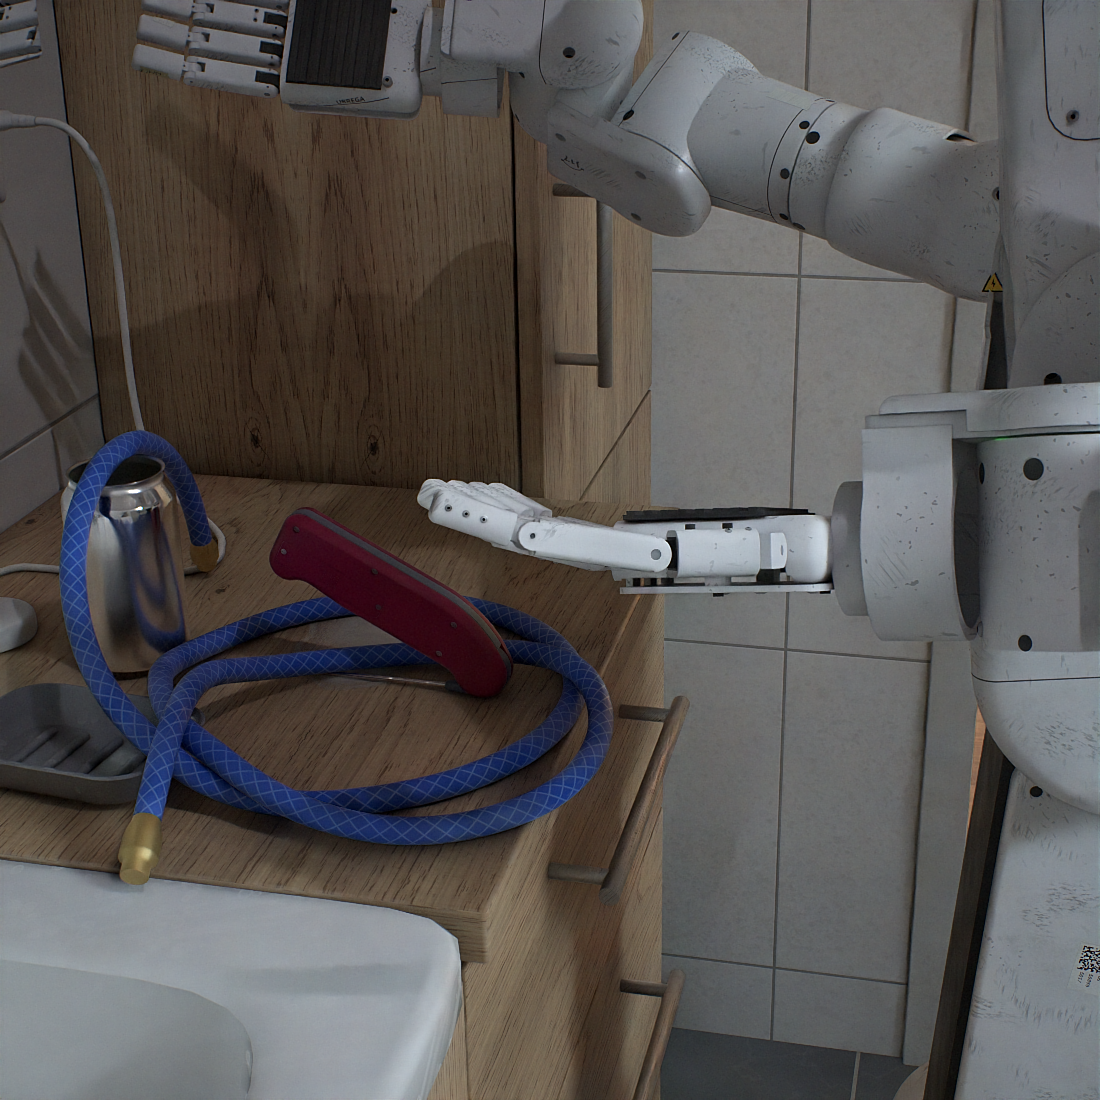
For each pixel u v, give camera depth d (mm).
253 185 1336
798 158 1015
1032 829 883
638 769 1298
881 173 987
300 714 1030
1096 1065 927
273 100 1308
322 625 1142
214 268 1369
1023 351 747
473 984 876
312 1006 778
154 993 804
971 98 1651
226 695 1054
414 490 1366
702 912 2059
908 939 2010
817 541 670
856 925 2018
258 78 1099
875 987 2043
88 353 1414
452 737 1002
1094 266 729
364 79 1079
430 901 852
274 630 1128
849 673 1905
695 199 1053
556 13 1048
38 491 1354
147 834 863
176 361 1406
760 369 1804
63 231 1361
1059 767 810
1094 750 804
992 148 941
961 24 1639
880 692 1905
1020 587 645
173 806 937
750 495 1856
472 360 1348
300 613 1134
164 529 1050
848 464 1820
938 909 1973
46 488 1365
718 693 1950
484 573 1216
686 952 2084
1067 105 754
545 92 1069
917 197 975
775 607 1897
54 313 1357
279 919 840
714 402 1828
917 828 1955
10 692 1008
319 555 1035
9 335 1297
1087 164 758
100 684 939
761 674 1929
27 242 1311
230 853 894
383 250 1332
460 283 1328
